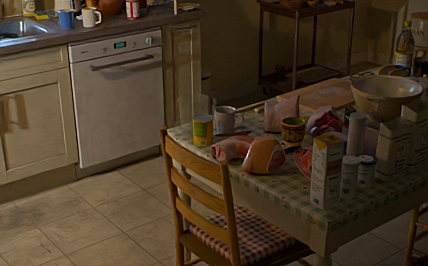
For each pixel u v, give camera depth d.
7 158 3.427
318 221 1.931
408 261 2.238
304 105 2.750
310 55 5.520
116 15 3.775
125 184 3.766
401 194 2.110
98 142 3.732
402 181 2.138
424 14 5.126
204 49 4.770
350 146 2.153
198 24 3.930
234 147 2.273
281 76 5.075
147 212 3.465
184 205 2.278
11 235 3.262
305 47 5.449
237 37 4.935
